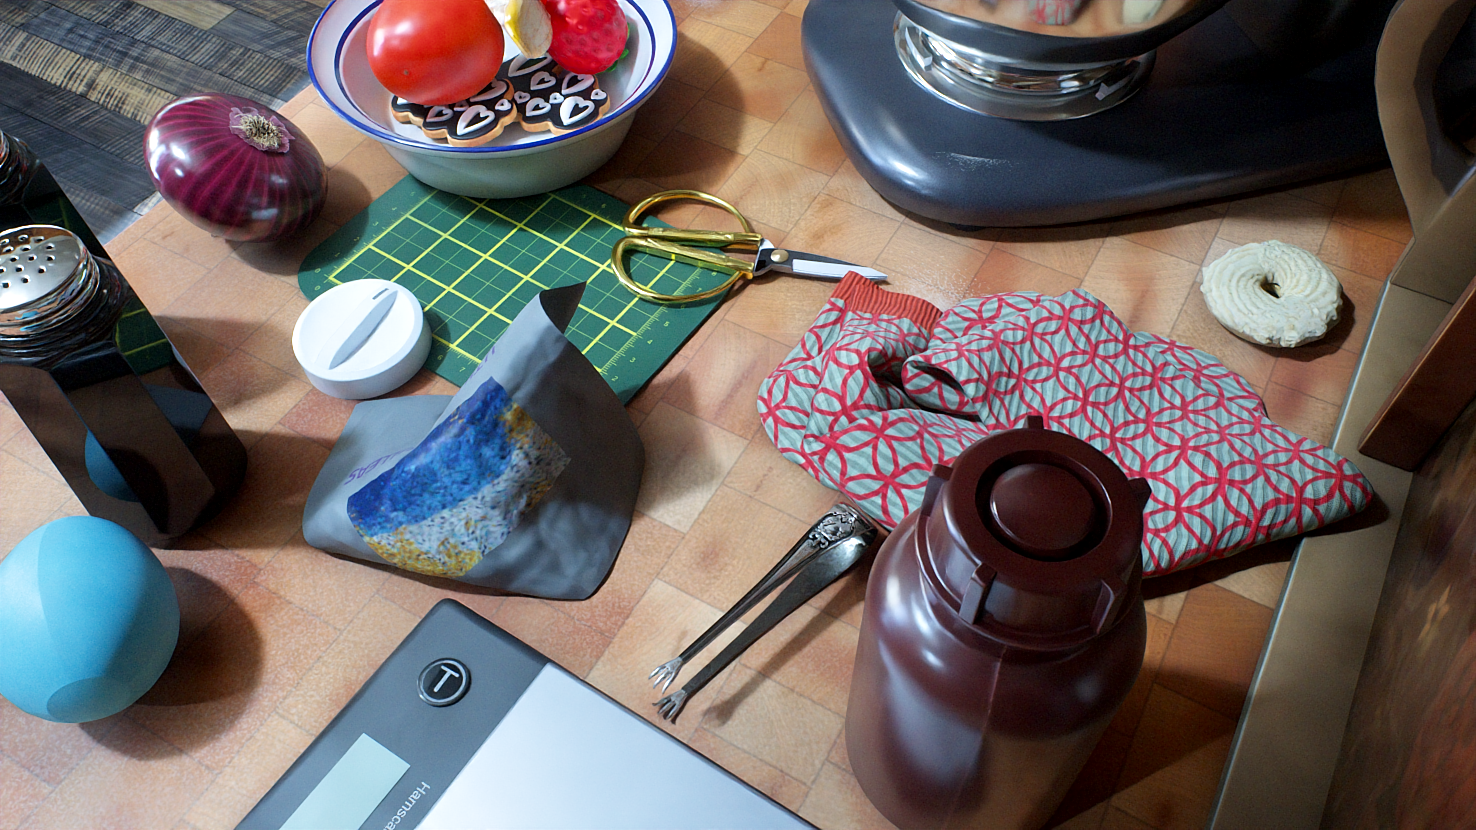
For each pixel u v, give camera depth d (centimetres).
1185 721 41.5
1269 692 41.0
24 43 218.0
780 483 47.7
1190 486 44.8
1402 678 36.5
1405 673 36.4
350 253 55.5
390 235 56.3
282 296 54.2
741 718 41.6
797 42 65.9
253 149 52.5
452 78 55.6
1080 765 34.4
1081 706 30.3
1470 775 28.2
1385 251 55.6
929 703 31.0
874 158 55.9
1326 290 51.8
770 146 60.5
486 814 37.2
